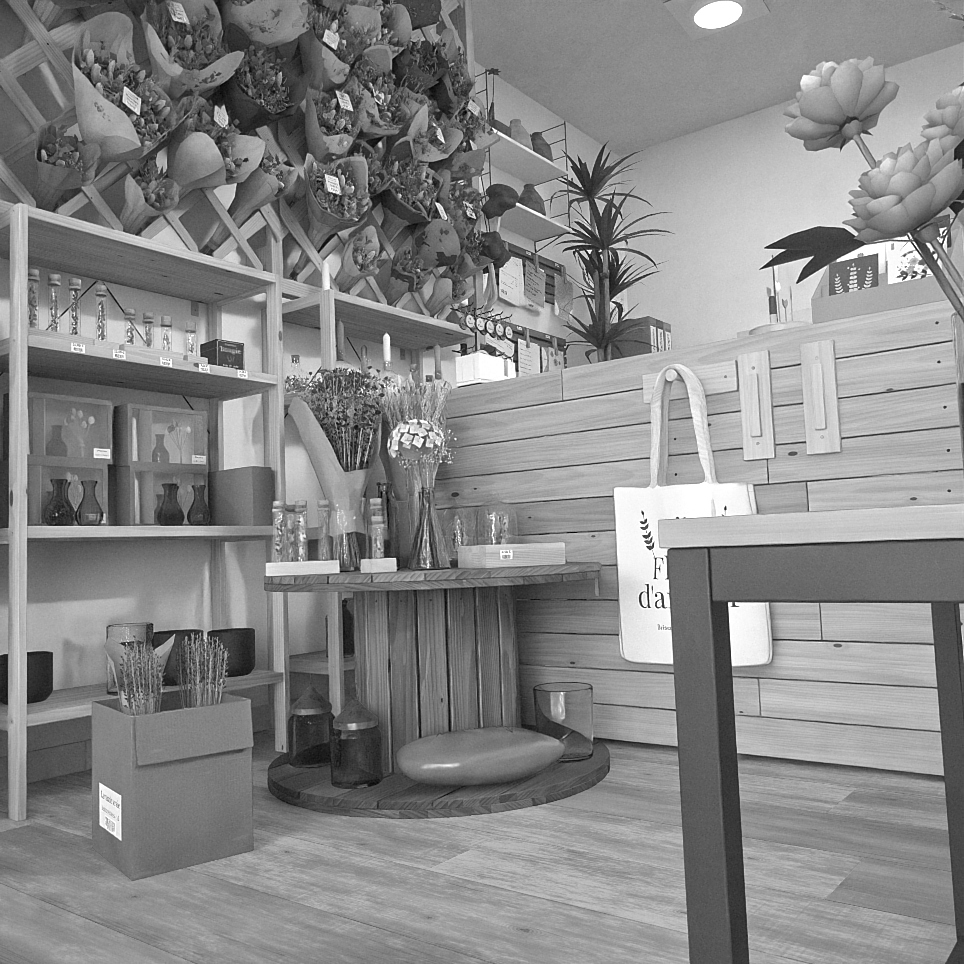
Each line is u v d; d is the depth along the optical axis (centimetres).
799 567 45.8
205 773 147.4
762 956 105.9
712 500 195.8
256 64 241.9
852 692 187.6
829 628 190.9
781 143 446.8
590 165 475.0
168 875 141.0
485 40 382.9
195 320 251.2
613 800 173.1
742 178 458.4
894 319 185.5
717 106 448.8
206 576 247.5
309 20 244.7
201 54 225.9
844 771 188.0
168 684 210.4
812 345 194.0
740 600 47.7
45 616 211.7
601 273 411.1
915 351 182.8
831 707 190.0
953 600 41.5
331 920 121.2
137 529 199.5
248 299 266.4
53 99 223.4
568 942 111.7
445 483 257.0
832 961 104.0
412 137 287.0
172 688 206.3
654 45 391.7
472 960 107.8
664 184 485.0
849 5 367.7
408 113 281.7
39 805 185.5
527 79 416.0
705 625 48.7
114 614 225.4
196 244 253.4
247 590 257.9
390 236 296.9
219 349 226.4
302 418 205.5
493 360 258.8
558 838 151.7
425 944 112.7
